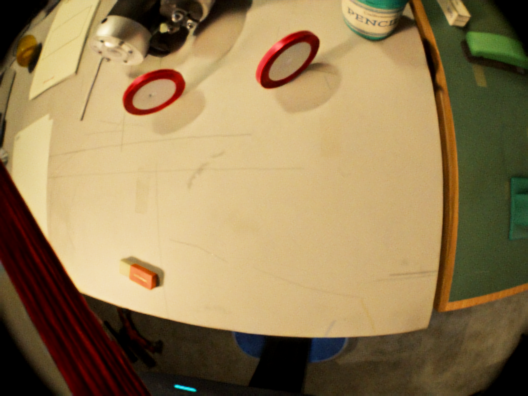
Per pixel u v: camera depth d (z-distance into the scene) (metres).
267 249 0.308
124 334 1.295
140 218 0.342
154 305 0.339
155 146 0.338
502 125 0.264
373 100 0.286
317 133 0.298
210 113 0.323
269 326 0.307
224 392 0.303
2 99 0.435
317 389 1.184
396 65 0.279
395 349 1.111
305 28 0.301
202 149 0.324
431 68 0.298
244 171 0.314
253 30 0.314
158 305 0.337
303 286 0.300
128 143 0.348
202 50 0.327
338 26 0.293
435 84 0.296
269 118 0.309
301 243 0.301
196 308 0.325
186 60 0.332
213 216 0.321
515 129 0.257
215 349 1.296
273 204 0.307
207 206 0.322
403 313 0.275
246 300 0.313
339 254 0.293
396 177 0.281
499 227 0.266
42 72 0.398
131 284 0.346
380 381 1.116
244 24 0.317
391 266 0.281
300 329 0.300
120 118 0.352
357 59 0.289
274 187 0.307
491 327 0.982
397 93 0.280
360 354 1.148
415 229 0.276
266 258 0.308
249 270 0.312
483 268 0.270
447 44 0.280
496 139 0.267
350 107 0.291
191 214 0.326
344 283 0.291
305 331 0.298
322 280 0.296
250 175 0.313
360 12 0.233
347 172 0.292
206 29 0.327
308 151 0.300
